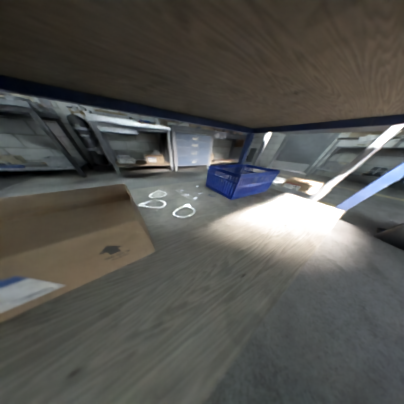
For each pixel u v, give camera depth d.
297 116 0.502
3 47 0.203
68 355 0.157
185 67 0.228
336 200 1.153
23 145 1.370
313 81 0.249
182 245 0.340
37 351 0.159
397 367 0.255
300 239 0.389
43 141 1.426
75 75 0.279
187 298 0.223
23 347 0.161
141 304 0.211
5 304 0.161
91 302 0.210
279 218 0.503
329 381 0.235
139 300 0.216
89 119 1.107
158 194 0.674
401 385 0.235
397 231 0.578
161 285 0.241
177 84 0.294
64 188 1.070
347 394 0.223
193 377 0.147
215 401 0.210
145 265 0.278
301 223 0.477
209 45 0.176
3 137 1.267
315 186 0.876
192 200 0.623
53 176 1.386
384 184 0.482
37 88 0.331
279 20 0.136
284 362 0.253
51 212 0.205
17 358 0.153
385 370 0.250
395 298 0.379
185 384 0.142
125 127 1.302
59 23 0.155
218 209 0.548
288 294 0.373
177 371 0.150
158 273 0.263
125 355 0.159
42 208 0.215
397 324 0.320
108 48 0.192
